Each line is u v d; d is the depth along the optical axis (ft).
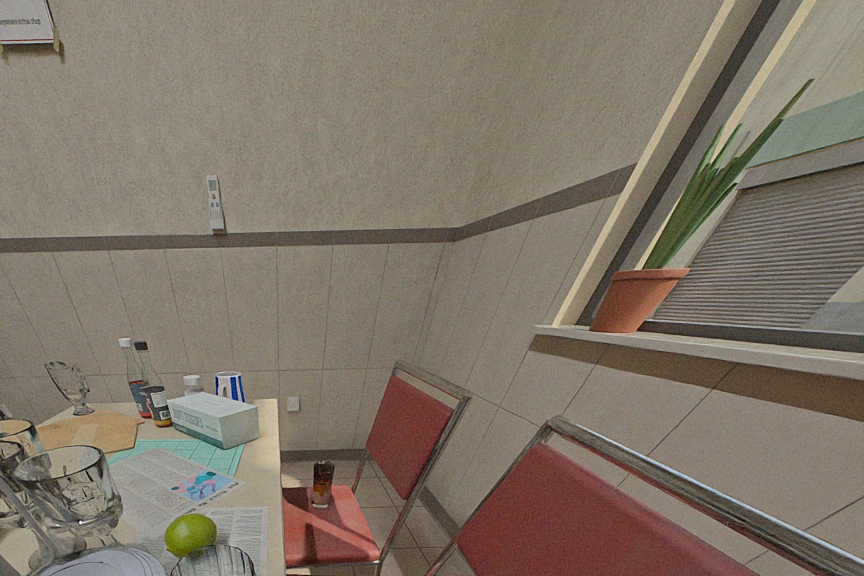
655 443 2.246
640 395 2.330
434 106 3.749
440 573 4.383
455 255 4.617
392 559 4.632
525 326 3.373
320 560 2.588
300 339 5.523
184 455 2.017
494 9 3.308
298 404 6.291
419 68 3.558
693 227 2.029
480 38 3.429
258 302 5.119
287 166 4.067
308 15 3.310
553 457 1.291
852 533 1.485
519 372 3.473
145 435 2.353
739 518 0.763
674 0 2.077
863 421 1.450
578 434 1.213
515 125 3.436
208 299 5.076
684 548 0.842
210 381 6.012
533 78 3.188
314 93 3.664
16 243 4.544
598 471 2.649
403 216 4.426
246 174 4.109
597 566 1.051
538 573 1.273
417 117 3.805
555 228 2.988
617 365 2.481
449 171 4.128
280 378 5.999
